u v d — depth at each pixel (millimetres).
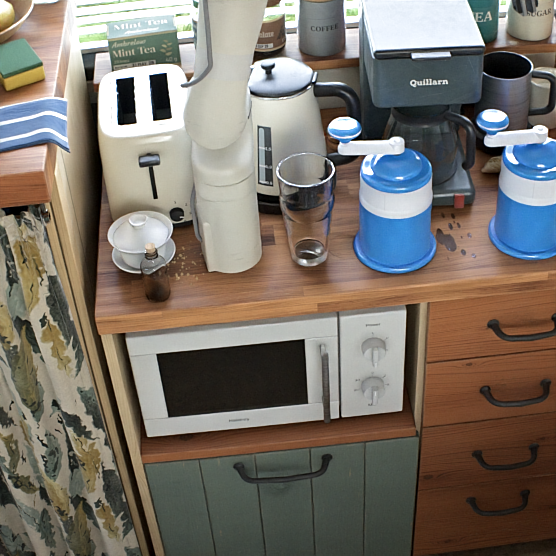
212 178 1571
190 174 1719
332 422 1936
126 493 2037
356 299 1656
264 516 2056
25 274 1544
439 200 1762
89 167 1952
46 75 1624
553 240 1669
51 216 1577
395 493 2041
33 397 1724
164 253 1697
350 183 1848
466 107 2004
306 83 1689
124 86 1804
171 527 2057
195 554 2127
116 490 1920
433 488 2046
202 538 2090
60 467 1865
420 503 2071
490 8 1867
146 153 1675
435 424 1911
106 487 1903
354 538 2133
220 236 1645
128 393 1829
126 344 1877
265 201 1800
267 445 1910
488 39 1911
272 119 1696
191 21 1972
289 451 1927
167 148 1675
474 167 1863
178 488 1975
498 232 1698
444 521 2122
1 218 1497
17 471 1859
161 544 2094
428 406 1876
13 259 1544
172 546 2102
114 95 1751
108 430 1908
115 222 1701
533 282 1664
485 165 1816
